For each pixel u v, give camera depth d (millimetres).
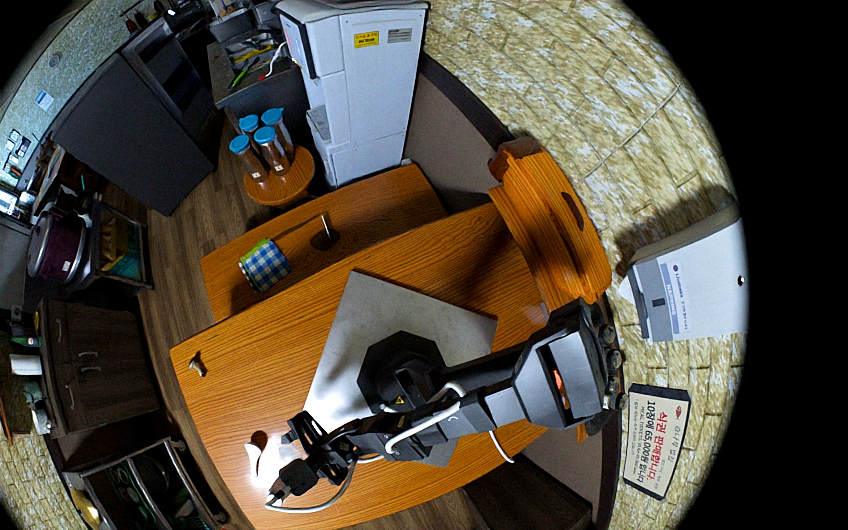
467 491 965
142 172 1046
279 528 511
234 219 1460
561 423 150
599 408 122
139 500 711
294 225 969
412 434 257
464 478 505
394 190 964
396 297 577
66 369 635
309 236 957
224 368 593
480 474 503
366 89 611
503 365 261
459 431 227
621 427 312
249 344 598
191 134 1495
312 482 298
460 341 551
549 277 375
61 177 1050
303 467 305
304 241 956
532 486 716
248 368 589
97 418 716
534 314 557
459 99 523
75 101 373
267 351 592
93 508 378
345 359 564
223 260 971
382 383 472
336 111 668
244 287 946
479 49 344
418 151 959
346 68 510
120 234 1187
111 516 562
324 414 548
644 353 253
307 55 441
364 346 565
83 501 350
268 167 1003
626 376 313
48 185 984
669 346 173
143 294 1443
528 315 558
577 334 135
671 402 145
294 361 585
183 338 1370
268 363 588
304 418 402
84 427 605
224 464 552
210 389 587
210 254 981
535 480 738
